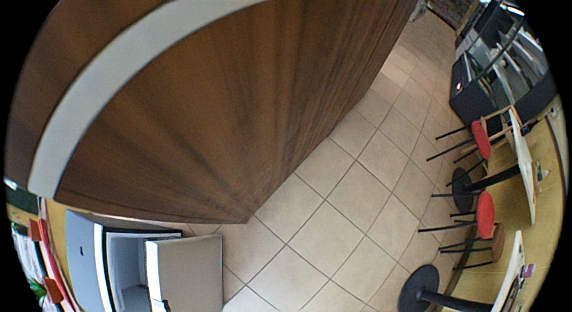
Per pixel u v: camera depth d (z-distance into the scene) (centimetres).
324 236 88.2
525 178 26.3
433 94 132.0
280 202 93.0
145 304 47.1
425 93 130.4
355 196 95.8
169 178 16.3
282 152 47.0
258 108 21.9
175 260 39.6
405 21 51.0
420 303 70.8
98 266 25.4
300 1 11.8
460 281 66.1
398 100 122.2
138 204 13.8
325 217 91.5
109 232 33.2
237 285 77.4
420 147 109.3
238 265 81.1
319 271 82.2
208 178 23.8
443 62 164.4
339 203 94.2
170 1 5.1
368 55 45.3
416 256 84.4
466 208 93.5
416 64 146.7
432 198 97.2
